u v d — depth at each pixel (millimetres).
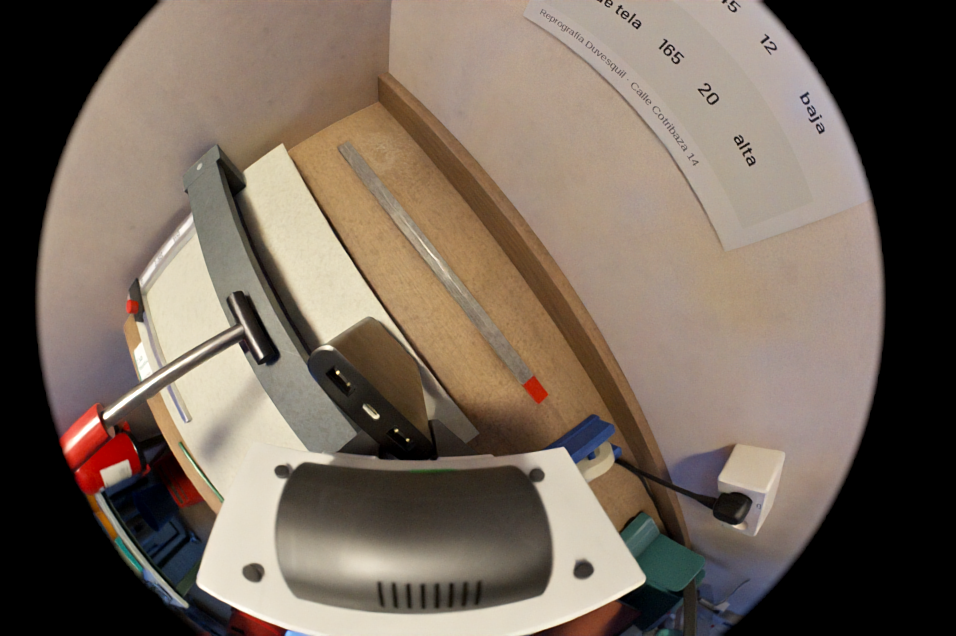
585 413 353
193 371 224
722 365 156
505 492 57
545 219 274
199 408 219
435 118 302
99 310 139
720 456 183
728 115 66
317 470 58
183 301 231
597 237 226
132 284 189
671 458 287
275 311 194
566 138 182
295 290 267
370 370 127
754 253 96
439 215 349
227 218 190
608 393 332
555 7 95
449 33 177
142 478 593
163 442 554
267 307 192
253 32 113
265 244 265
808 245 53
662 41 67
